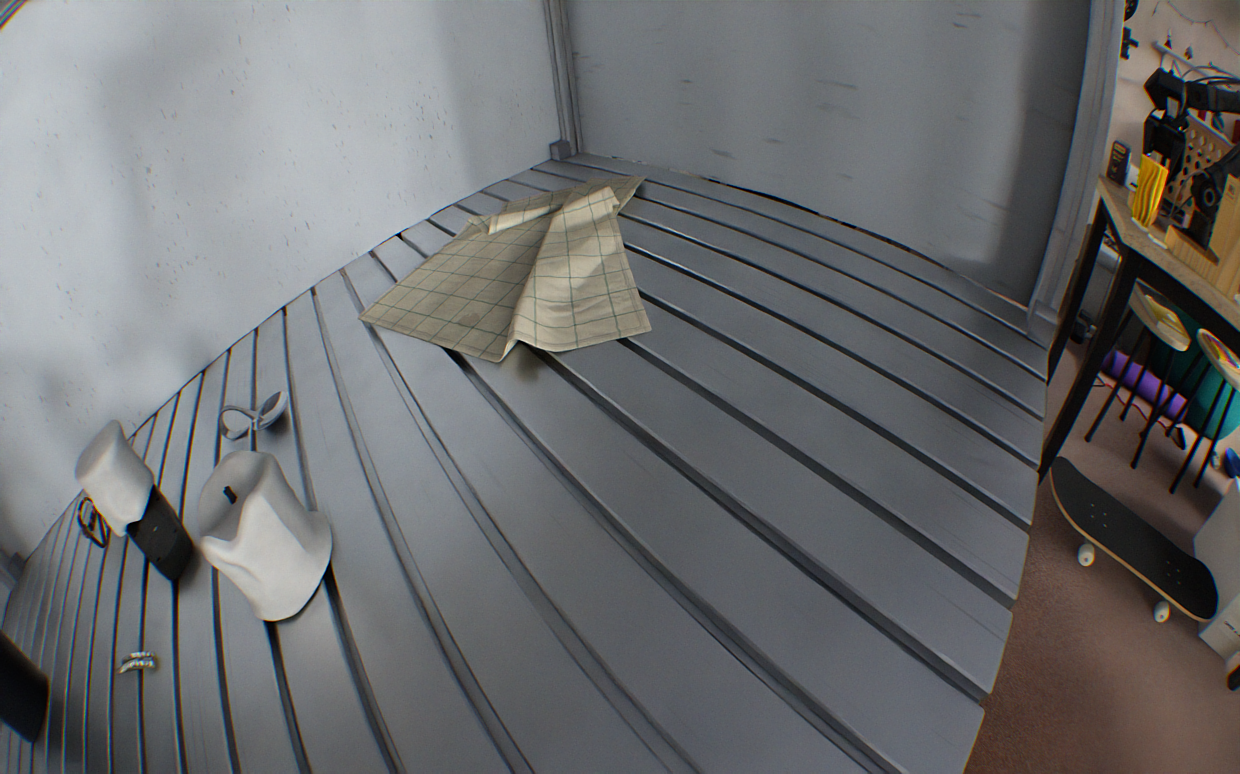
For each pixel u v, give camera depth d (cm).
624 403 31.1
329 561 25.0
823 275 40.6
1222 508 50.4
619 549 23.4
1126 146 59.2
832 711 16.3
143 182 29.6
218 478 19.0
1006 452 23.8
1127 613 62.7
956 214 37.4
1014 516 20.9
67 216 20.7
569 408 31.3
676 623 20.3
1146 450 92.6
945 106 33.3
